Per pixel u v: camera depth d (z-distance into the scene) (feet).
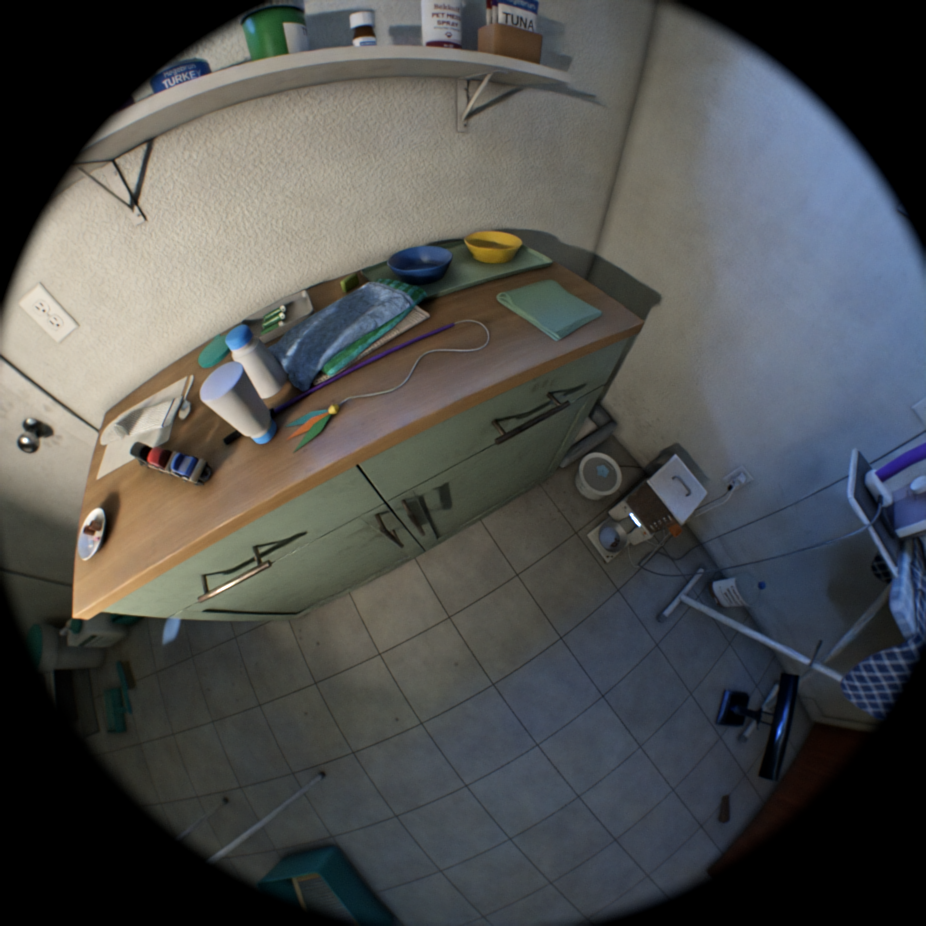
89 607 0.583
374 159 1.263
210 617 1.491
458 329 1.445
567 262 2.940
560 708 2.520
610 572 3.378
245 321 1.498
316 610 3.044
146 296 1.011
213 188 0.872
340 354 1.231
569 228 2.519
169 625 2.572
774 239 1.281
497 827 1.695
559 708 2.521
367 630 2.977
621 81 1.196
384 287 1.390
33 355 0.587
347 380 1.255
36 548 1.042
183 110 0.395
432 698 2.595
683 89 1.017
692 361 2.643
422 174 1.497
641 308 2.907
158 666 2.204
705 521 3.321
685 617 2.986
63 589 1.461
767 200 1.145
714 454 2.853
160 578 0.886
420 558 3.475
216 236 1.086
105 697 1.620
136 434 1.088
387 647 2.888
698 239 1.869
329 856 1.204
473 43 0.796
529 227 2.311
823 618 1.744
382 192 1.481
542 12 0.657
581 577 3.360
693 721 2.216
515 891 1.137
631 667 2.721
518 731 2.388
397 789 1.941
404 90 0.952
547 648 2.917
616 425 4.165
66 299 0.622
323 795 1.776
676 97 1.111
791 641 2.196
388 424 1.131
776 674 2.305
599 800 1.814
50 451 0.932
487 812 1.814
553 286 1.651
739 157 1.103
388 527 2.004
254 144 0.824
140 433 1.092
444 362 1.313
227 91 0.427
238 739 1.968
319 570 2.000
